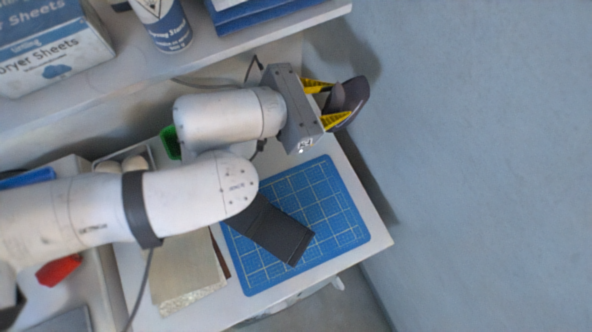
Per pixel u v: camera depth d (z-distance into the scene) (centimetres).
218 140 38.3
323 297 156.6
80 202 30.5
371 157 85.6
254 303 73.3
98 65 46.9
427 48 47.0
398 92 59.4
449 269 69.4
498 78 37.5
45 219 28.9
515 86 35.8
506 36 34.3
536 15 30.5
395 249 98.0
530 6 30.7
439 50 44.8
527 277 46.9
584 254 36.3
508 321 56.2
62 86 45.6
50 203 29.5
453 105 46.7
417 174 65.5
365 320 152.7
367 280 157.6
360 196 82.2
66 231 29.8
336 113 48.7
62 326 70.9
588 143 30.8
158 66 46.6
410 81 54.4
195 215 32.1
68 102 44.6
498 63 36.6
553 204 37.4
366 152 87.5
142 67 46.6
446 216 61.4
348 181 83.7
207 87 87.7
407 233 83.6
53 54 41.7
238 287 74.6
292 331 151.4
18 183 84.2
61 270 72.1
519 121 37.2
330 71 88.1
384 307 146.3
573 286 39.6
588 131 30.4
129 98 89.5
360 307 154.8
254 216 59.3
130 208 29.9
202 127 36.1
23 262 29.0
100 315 72.8
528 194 40.3
